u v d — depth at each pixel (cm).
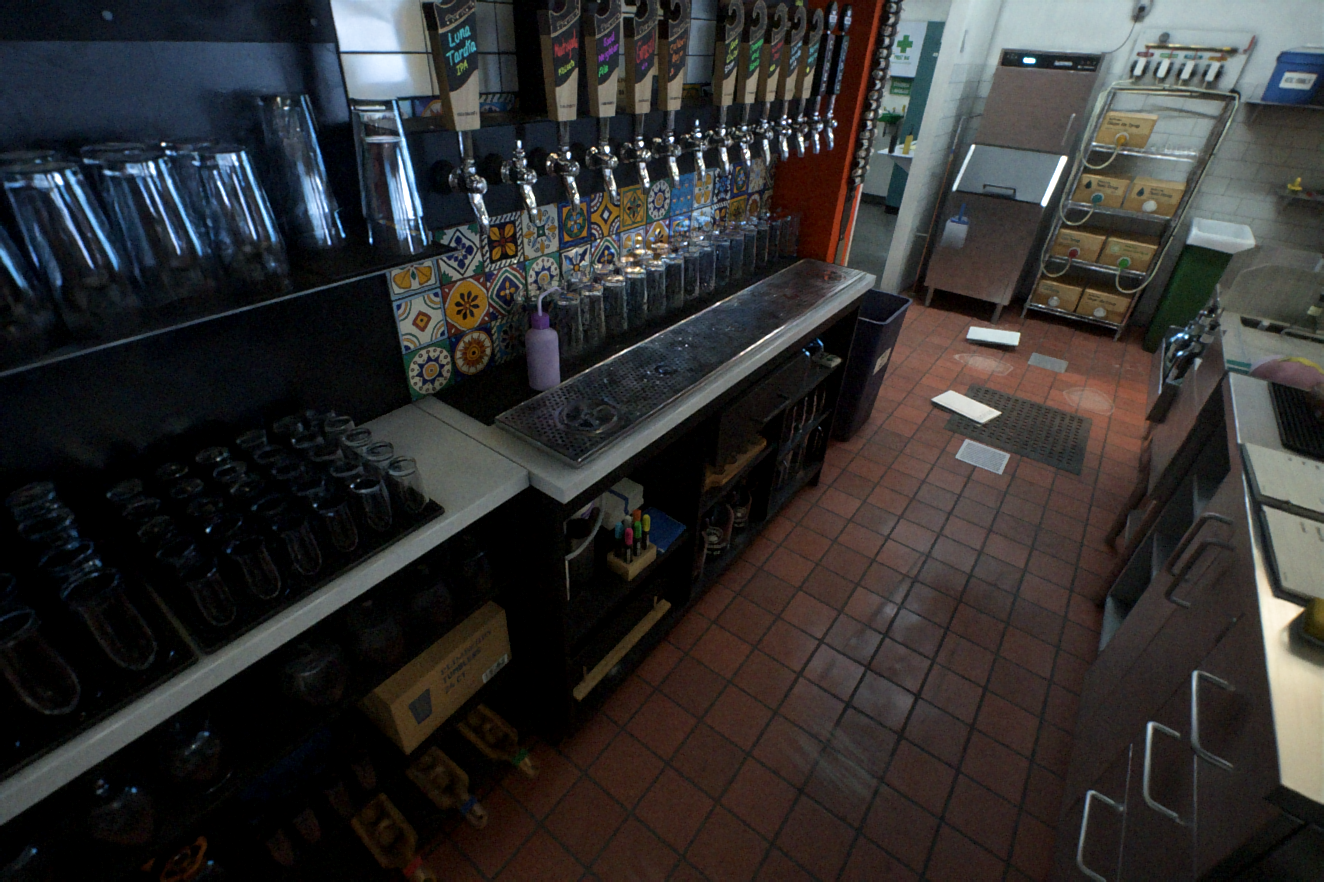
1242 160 357.3
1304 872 67.8
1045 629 195.9
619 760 155.3
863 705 170.9
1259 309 229.8
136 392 85.4
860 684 176.5
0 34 63.2
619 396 125.6
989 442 287.7
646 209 161.5
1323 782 65.6
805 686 175.3
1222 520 117.1
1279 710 72.9
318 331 103.3
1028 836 143.6
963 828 144.6
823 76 168.1
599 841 139.4
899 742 162.2
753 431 165.5
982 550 225.9
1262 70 337.3
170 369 87.8
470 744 146.3
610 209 149.9
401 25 95.2
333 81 91.1
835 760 157.4
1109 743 127.9
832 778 153.5
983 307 439.9
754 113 161.8
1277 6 324.1
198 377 91.1
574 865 135.1
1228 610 101.7
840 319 216.6
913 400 319.7
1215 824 78.1
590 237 147.7
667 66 117.0
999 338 380.8
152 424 88.5
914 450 280.1
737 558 203.2
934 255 417.0
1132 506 220.0
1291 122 338.9
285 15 82.7
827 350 224.9
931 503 248.1
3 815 59.4
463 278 122.5
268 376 99.4
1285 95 319.7
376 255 86.8
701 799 148.0
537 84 112.9
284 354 100.2
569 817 143.4
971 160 389.4
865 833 142.9
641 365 138.1
